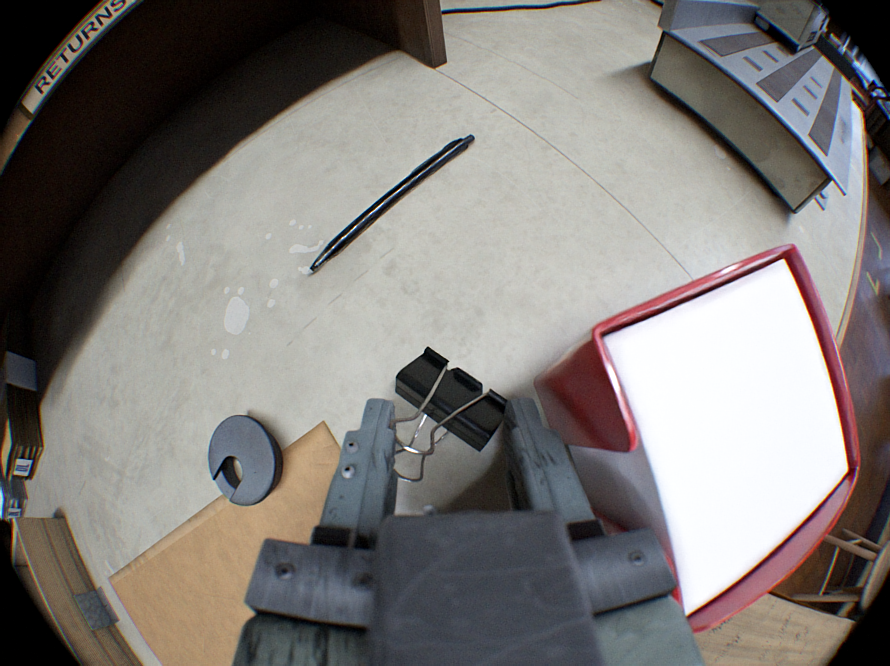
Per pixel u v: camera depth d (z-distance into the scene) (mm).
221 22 232
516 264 195
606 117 223
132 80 202
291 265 206
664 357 85
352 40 280
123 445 184
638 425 81
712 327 86
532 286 191
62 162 187
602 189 205
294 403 184
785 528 66
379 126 232
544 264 194
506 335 185
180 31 200
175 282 214
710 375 83
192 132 268
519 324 186
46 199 194
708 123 203
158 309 210
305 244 209
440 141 223
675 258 189
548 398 151
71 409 197
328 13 287
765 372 81
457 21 276
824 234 186
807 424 74
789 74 149
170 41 202
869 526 632
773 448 74
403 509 166
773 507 69
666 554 69
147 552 160
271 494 171
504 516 55
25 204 161
